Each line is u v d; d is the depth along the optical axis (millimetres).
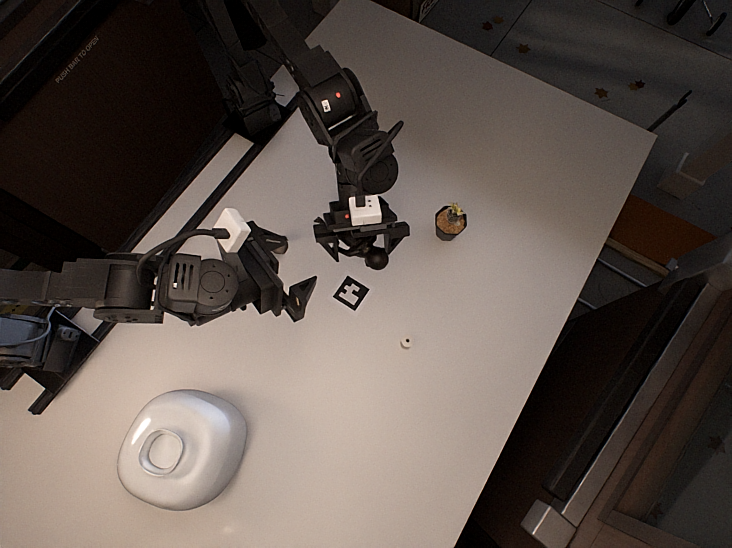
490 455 853
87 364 911
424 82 1152
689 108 2207
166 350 920
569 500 711
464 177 1057
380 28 1214
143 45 1340
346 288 965
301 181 1054
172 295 422
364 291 962
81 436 865
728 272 781
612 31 2375
